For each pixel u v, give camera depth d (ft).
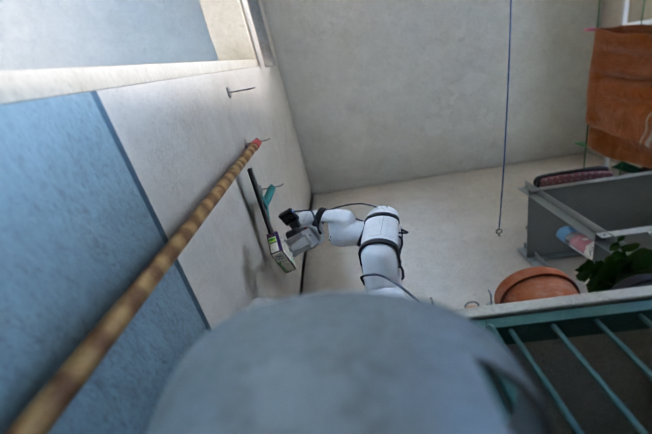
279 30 6.848
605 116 3.969
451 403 0.419
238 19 4.773
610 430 2.270
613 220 4.438
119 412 1.282
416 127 7.639
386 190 7.822
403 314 0.553
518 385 0.545
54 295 1.118
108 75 1.614
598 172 4.405
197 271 2.069
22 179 1.089
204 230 2.269
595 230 3.341
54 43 6.992
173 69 2.298
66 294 1.162
